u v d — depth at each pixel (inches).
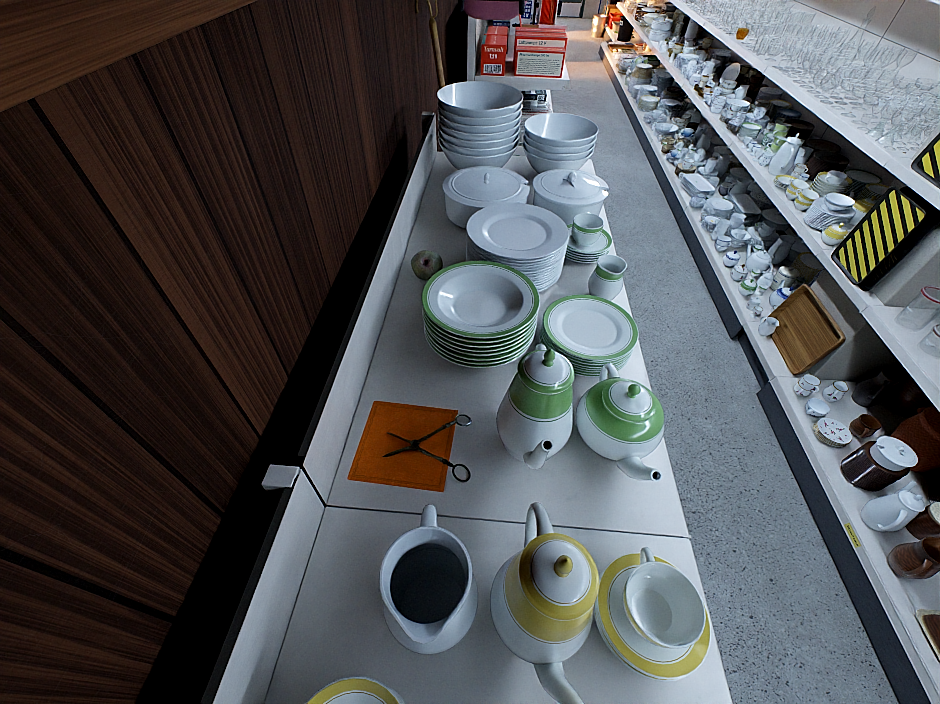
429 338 32.80
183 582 19.45
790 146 97.63
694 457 80.16
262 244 24.01
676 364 95.78
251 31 21.56
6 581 12.02
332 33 31.41
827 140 111.78
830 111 82.52
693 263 121.80
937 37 84.98
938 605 58.50
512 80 91.18
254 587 18.33
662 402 88.62
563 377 22.70
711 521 72.08
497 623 19.26
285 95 25.35
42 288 12.42
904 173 66.16
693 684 20.42
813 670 58.51
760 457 80.40
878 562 62.13
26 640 12.69
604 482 27.27
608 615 20.99
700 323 104.98
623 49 237.31
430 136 54.17
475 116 46.99
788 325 90.81
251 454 24.45
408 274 41.39
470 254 38.87
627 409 25.34
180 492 18.82
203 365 19.74
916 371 62.25
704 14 144.75
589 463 28.15
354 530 24.98
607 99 214.89
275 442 27.21
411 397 31.51
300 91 27.16
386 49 45.57
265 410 25.67
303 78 27.44
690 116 170.42
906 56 91.31
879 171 95.80
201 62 18.20
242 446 23.47
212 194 19.51
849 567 65.27
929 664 53.99
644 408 25.41
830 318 80.40
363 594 22.75
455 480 27.19
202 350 19.60
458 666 20.73
